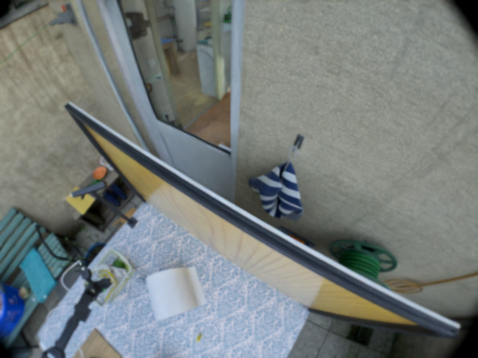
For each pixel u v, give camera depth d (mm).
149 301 810
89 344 635
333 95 391
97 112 1406
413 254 586
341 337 1238
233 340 726
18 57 656
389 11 201
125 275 781
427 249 517
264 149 682
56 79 961
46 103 977
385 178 458
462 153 264
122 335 699
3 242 945
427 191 388
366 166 474
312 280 362
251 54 427
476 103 189
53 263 1142
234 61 493
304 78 402
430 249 506
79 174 1506
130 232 1011
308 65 372
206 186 1833
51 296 1302
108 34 813
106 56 898
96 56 845
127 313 765
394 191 466
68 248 1610
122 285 807
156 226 1040
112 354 629
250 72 471
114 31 816
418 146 336
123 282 805
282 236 266
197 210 447
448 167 308
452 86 209
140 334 714
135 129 1360
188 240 1002
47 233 1365
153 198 792
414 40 208
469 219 329
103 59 878
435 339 753
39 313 1175
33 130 969
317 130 492
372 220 611
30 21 598
